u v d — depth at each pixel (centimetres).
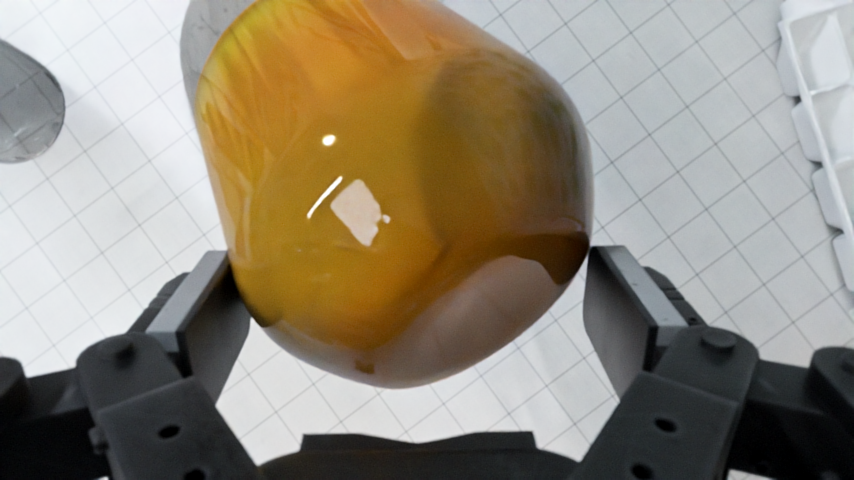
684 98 36.9
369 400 36.8
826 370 9.0
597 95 37.0
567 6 37.2
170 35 37.4
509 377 36.8
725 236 36.8
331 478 7.3
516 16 37.2
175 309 11.0
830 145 36.2
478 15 37.2
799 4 34.5
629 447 6.8
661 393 7.7
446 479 7.2
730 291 36.7
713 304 36.7
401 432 36.8
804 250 36.7
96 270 37.2
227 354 12.6
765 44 37.0
